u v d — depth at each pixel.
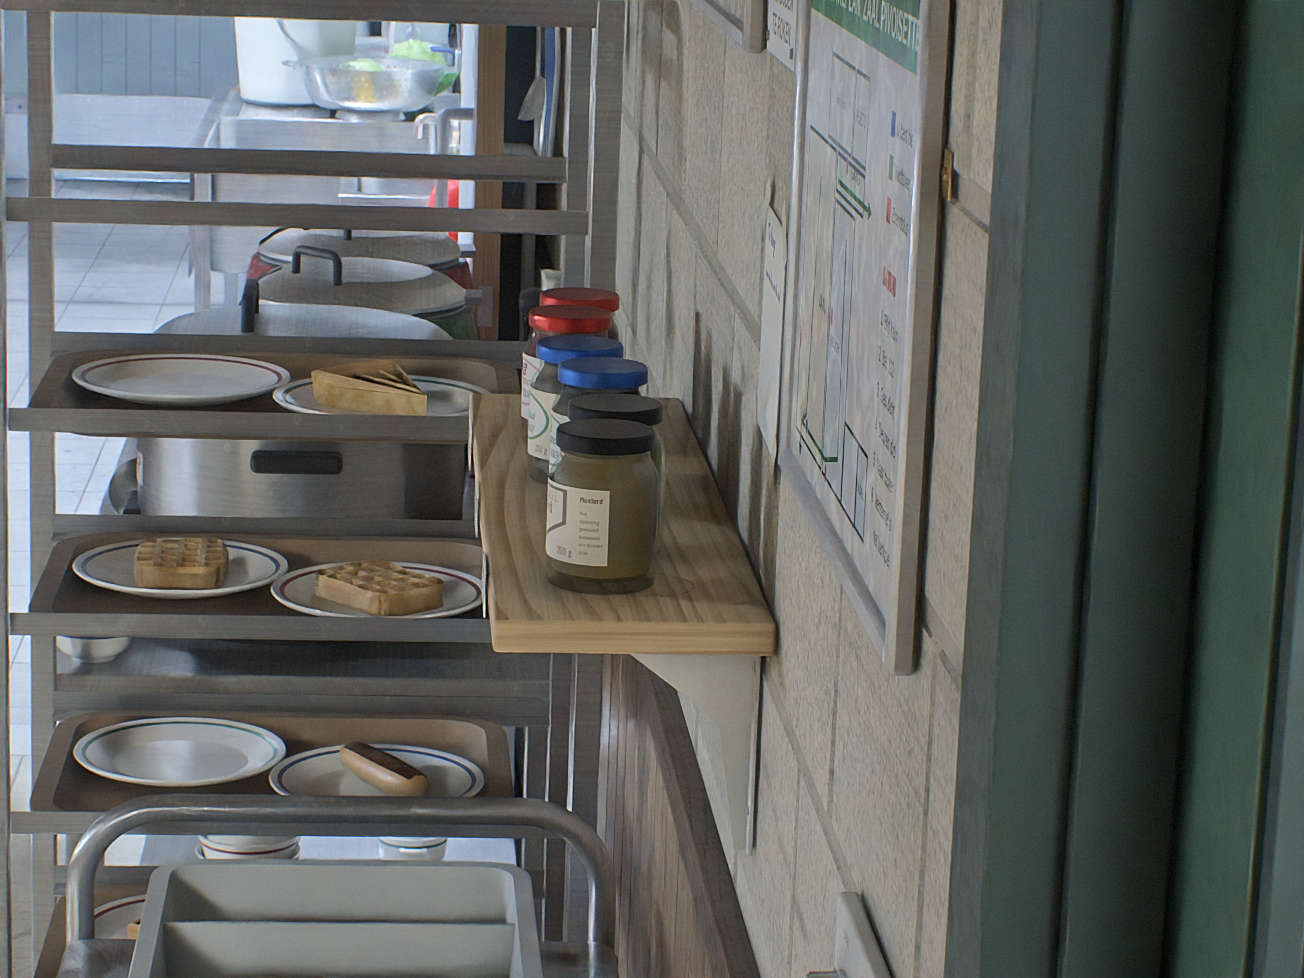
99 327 10.096
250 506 3.493
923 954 1.474
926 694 1.482
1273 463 1.130
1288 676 1.121
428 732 3.328
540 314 2.499
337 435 2.903
